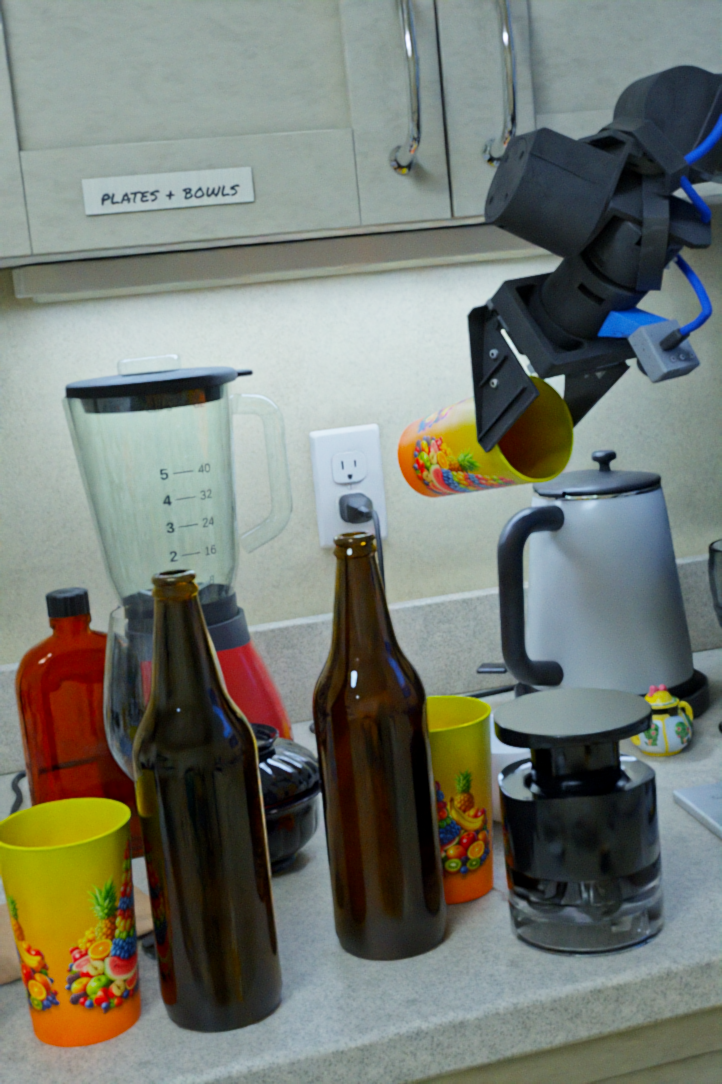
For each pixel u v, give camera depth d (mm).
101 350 1395
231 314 1424
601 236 983
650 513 1356
